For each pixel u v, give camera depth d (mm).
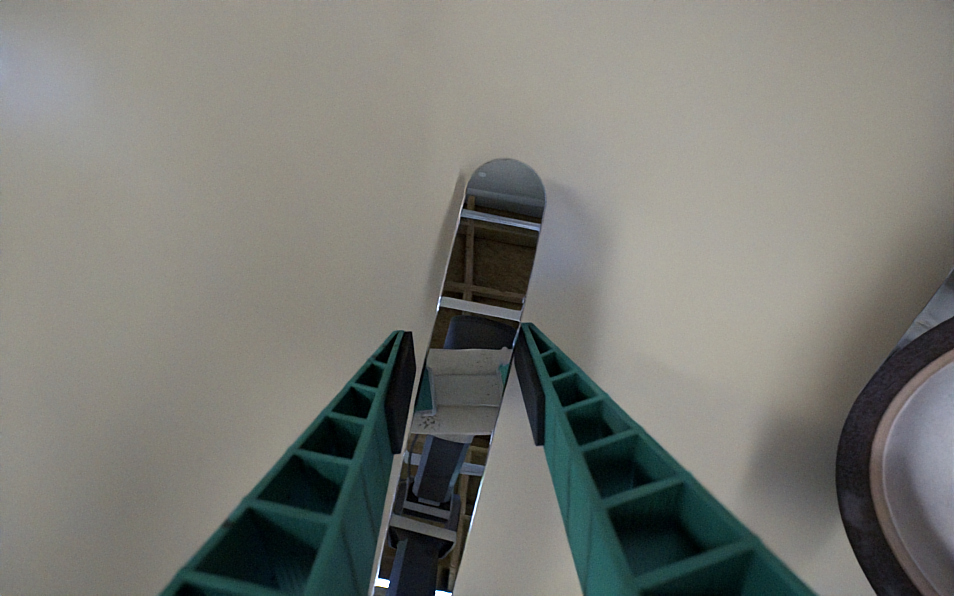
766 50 106
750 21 105
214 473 127
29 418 125
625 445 61
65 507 130
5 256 118
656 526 53
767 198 111
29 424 126
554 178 112
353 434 69
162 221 115
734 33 105
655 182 111
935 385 105
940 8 103
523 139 110
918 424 107
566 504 63
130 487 128
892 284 114
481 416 93
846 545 126
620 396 120
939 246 112
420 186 113
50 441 126
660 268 115
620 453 61
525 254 94
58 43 109
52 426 126
